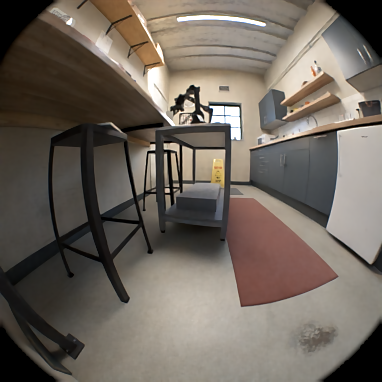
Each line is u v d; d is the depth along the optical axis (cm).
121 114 70.1
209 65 232.8
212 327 27.1
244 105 263.8
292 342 12.2
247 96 256.6
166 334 24.3
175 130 74.9
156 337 22.7
